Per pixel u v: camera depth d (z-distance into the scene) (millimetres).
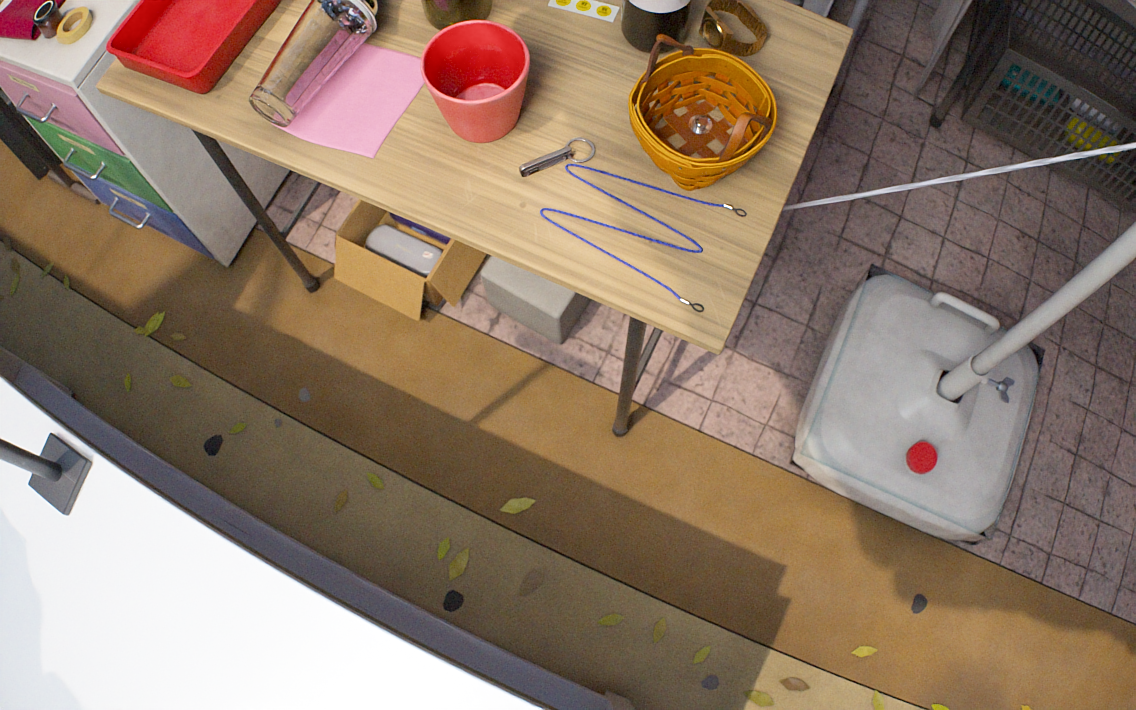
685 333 798
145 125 1138
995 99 1714
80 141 1193
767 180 850
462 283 1522
